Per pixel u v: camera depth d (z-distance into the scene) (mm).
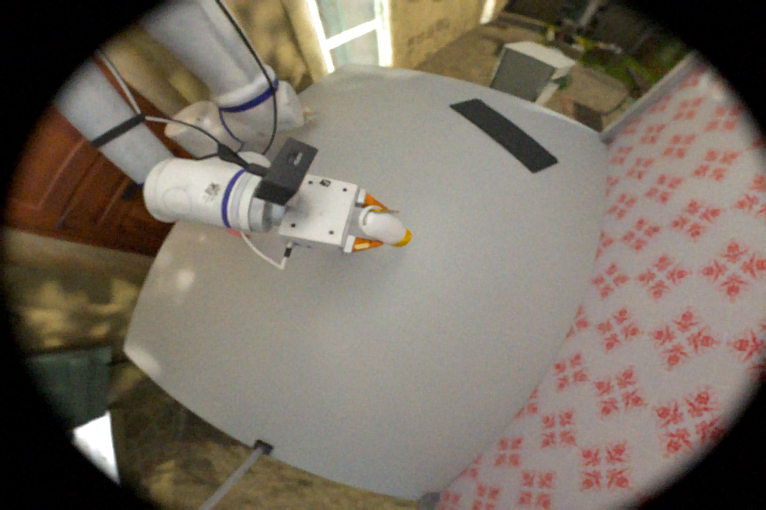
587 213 581
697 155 244
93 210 600
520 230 569
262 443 427
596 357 366
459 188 596
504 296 532
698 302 203
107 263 610
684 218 279
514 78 1087
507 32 2447
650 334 271
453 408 469
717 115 163
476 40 2247
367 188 598
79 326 440
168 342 503
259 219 233
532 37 2444
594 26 2530
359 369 497
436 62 2000
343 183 285
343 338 514
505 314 522
